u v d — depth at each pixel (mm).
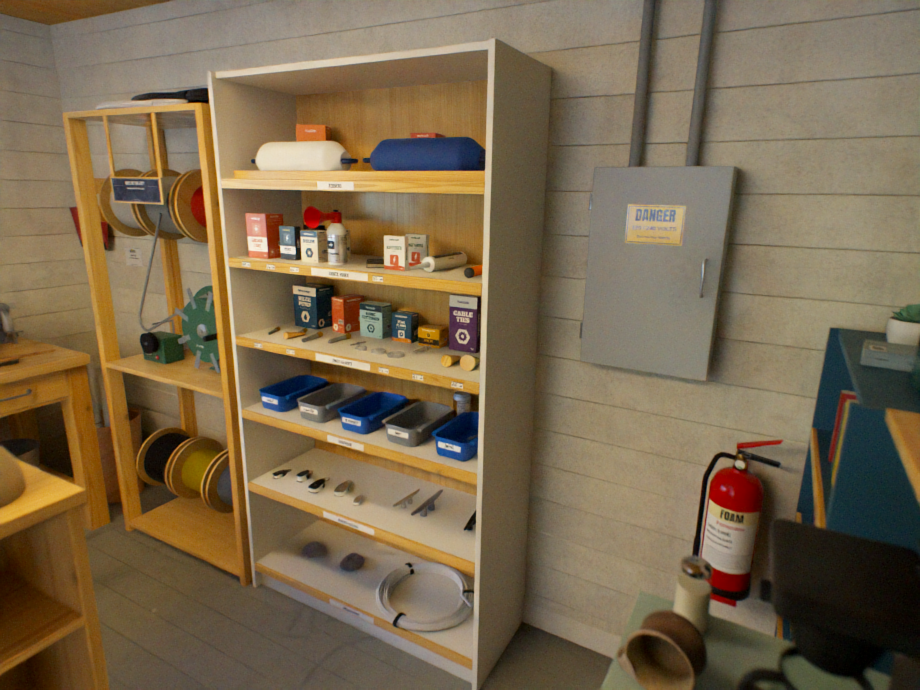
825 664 707
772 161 1565
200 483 2676
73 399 2699
